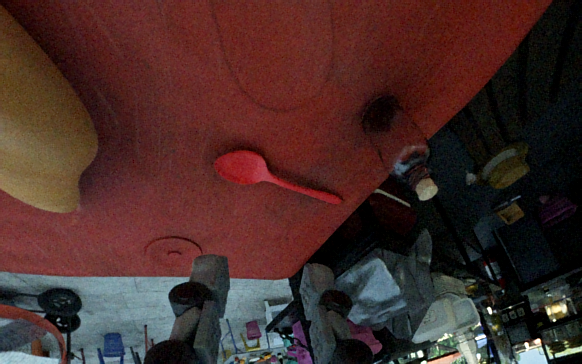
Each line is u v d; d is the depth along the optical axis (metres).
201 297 0.067
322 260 0.678
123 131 0.117
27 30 0.090
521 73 0.553
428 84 0.143
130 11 0.088
